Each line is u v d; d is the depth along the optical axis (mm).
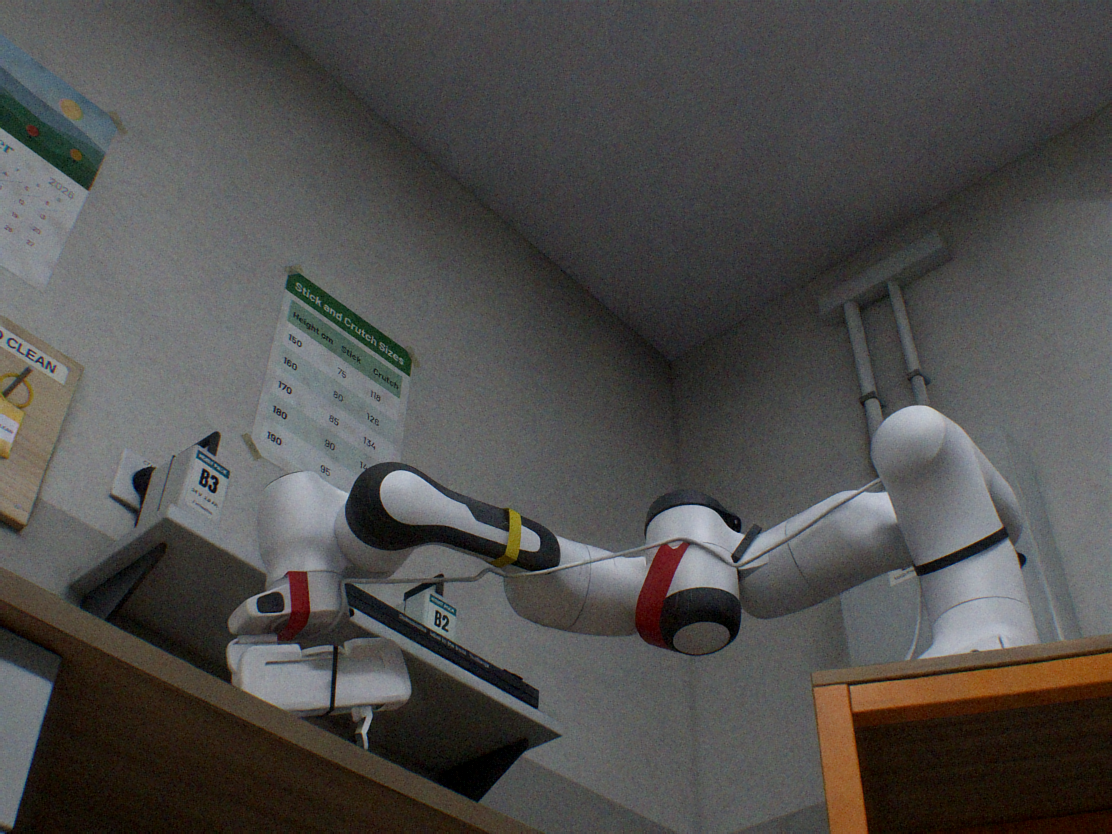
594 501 2603
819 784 2215
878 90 2584
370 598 1620
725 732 2432
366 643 1374
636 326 3107
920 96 2592
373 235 2425
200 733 1088
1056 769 1232
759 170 2747
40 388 1623
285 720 1103
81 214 1845
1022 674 1065
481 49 2530
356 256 2350
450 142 2703
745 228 2871
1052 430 2265
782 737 2329
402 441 2199
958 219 2733
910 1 2425
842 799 1026
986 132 2655
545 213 2847
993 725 1160
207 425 1855
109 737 1101
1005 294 2521
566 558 1485
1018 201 2630
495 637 2150
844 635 2357
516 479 2420
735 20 2470
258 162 2246
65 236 1798
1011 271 2542
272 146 2301
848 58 2529
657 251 2927
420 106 2634
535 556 1435
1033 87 2565
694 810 2366
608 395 2859
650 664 2483
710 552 1486
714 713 2478
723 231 2879
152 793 1186
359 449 2100
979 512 1337
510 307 2702
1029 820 1316
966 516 1334
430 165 2718
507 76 2577
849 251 2916
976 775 1239
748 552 1517
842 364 2753
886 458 1372
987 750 1198
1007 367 2418
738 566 1484
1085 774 1242
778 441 2766
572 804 2100
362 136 2559
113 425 1714
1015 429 2327
